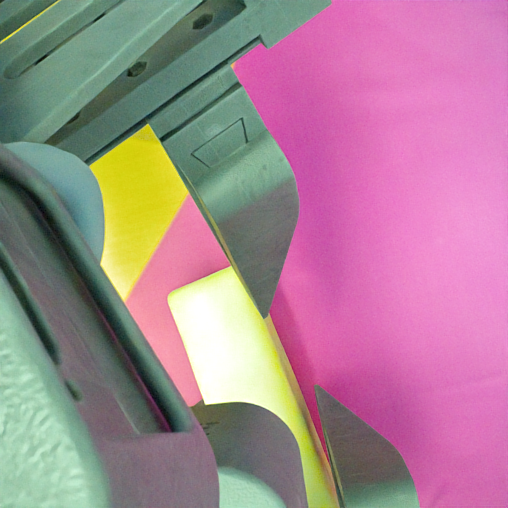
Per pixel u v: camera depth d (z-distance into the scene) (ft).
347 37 0.912
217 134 0.439
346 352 0.881
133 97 0.403
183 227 0.924
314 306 0.891
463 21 0.892
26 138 0.327
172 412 0.183
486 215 0.869
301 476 0.337
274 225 0.505
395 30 0.903
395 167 0.890
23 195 0.211
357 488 0.598
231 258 0.545
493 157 0.873
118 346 0.198
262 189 0.453
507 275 0.860
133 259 0.931
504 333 0.855
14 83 0.361
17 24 0.416
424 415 0.862
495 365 0.854
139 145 0.942
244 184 0.449
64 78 0.342
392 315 0.876
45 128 0.330
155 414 0.187
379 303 0.880
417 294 0.874
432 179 0.882
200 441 0.178
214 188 0.449
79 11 0.378
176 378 0.910
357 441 0.676
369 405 0.872
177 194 0.929
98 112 0.402
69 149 0.406
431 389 0.863
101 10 0.383
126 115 0.408
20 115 0.339
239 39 0.409
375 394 0.872
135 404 0.177
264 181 0.451
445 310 0.868
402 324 0.874
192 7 0.345
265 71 0.924
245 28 0.406
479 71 0.884
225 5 0.410
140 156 0.941
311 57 0.917
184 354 0.911
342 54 0.911
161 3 0.344
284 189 0.465
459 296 0.866
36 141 0.330
